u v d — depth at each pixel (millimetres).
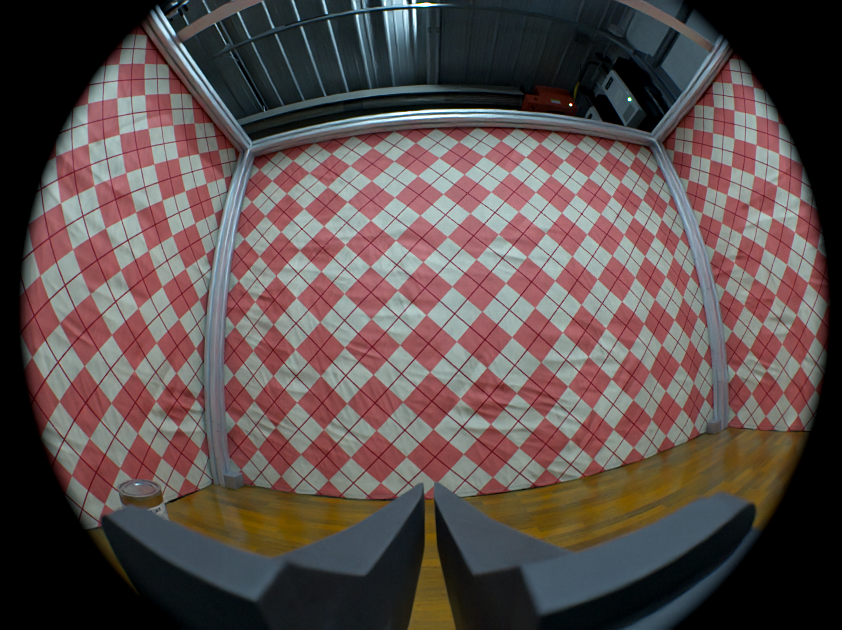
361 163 727
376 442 585
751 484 204
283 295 654
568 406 579
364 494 556
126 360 347
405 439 585
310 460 579
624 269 636
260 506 460
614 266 641
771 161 263
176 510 341
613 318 618
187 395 511
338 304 647
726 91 314
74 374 215
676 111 533
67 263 207
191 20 895
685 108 504
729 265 515
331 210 701
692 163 580
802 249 228
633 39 1167
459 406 593
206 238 613
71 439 172
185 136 472
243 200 726
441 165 719
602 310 623
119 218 323
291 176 729
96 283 280
